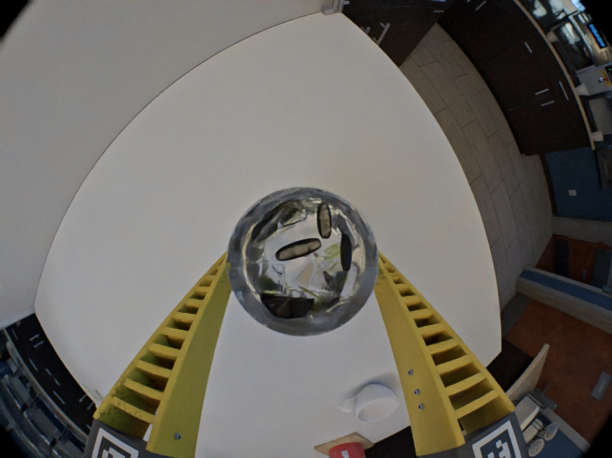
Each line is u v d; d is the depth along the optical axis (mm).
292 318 122
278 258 127
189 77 254
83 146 198
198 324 72
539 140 872
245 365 310
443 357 62
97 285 281
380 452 538
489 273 320
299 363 314
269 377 315
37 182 137
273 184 282
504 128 1194
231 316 299
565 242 1144
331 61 264
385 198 292
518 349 512
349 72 268
